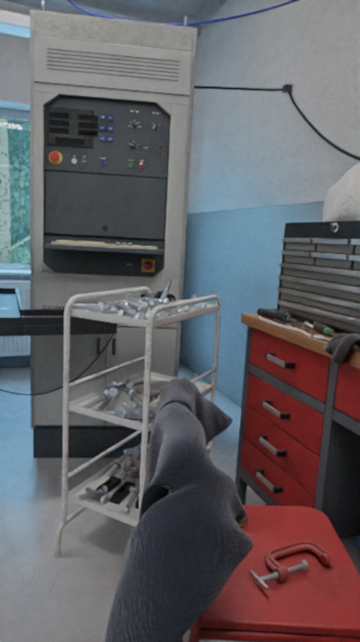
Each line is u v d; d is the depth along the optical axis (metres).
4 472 2.166
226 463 2.372
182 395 1.014
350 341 1.238
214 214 3.541
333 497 1.437
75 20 1.988
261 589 0.913
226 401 3.297
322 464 1.421
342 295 1.504
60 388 2.067
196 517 0.723
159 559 0.709
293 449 1.563
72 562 1.596
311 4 2.409
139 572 0.720
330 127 2.279
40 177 2.073
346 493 1.454
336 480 1.429
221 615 0.845
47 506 1.915
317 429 1.442
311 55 2.413
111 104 2.084
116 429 2.338
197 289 3.867
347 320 1.452
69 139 2.082
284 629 0.832
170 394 1.023
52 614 1.374
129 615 0.718
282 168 2.674
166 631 0.682
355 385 1.283
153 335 2.254
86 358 2.238
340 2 2.203
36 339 2.197
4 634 1.297
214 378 1.851
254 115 2.964
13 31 2.394
